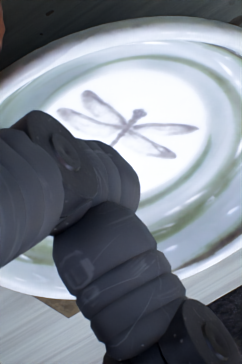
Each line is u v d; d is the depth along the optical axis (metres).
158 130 0.268
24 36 0.245
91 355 0.355
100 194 0.167
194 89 0.260
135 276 0.161
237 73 0.255
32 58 0.222
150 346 0.160
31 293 0.280
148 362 0.159
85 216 0.165
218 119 0.269
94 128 0.261
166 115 0.264
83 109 0.256
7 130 0.151
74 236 0.163
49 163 0.150
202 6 0.252
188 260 0.290
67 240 0.164
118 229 0.163
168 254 0.291
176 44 0.244
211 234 0.289
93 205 0.166
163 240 0.291
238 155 0.278
